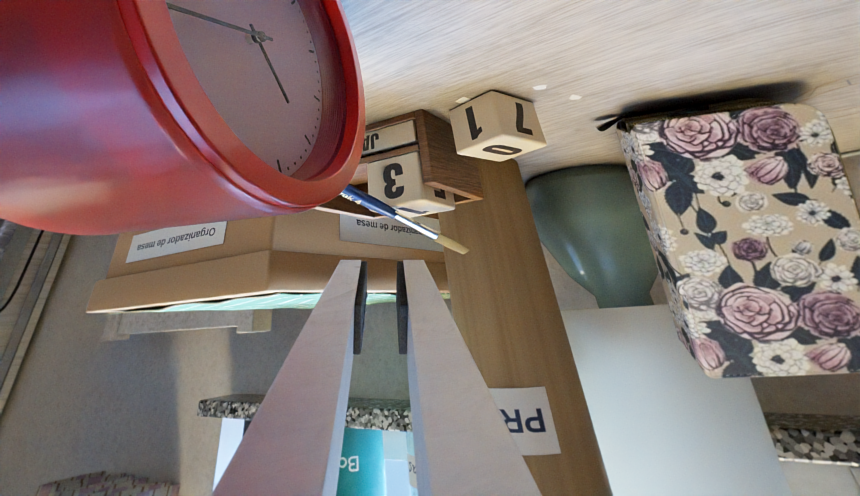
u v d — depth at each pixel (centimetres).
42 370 101.1
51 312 112.0
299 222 32.6
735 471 26.3
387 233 39.8
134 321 77.9
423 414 7.1
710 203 26.1
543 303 29.2
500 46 21.1
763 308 25.6
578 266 37.2
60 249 120.2
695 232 26.3
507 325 27.9
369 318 62.3
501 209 32.8
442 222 34.7
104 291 37.3
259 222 31.6
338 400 7.6
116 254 40.2
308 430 6.7
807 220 25.2
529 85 24.9
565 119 29.8
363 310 12.2
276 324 70.8
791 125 25.4
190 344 79.1
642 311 31.0
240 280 29.0
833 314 25.0
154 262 36.2
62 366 97.5
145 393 79.2
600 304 36.7
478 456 6.2
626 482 28.3
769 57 23.7
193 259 33.6
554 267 52.3
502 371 26.6
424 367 8.4
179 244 35.4
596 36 20.8
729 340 25.9
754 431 27.9
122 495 62.1
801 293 25.3
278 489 5.7
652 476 27.3
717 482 26.1
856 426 32.1
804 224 25.3
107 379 86.9
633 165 28.4
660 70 24.3
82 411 86.2
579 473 23.6
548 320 28.6
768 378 38.4
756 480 26.3
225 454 65.5
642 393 29.0
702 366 26.3
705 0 18.8
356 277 13.0
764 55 23.4
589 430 25.5
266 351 69.2
